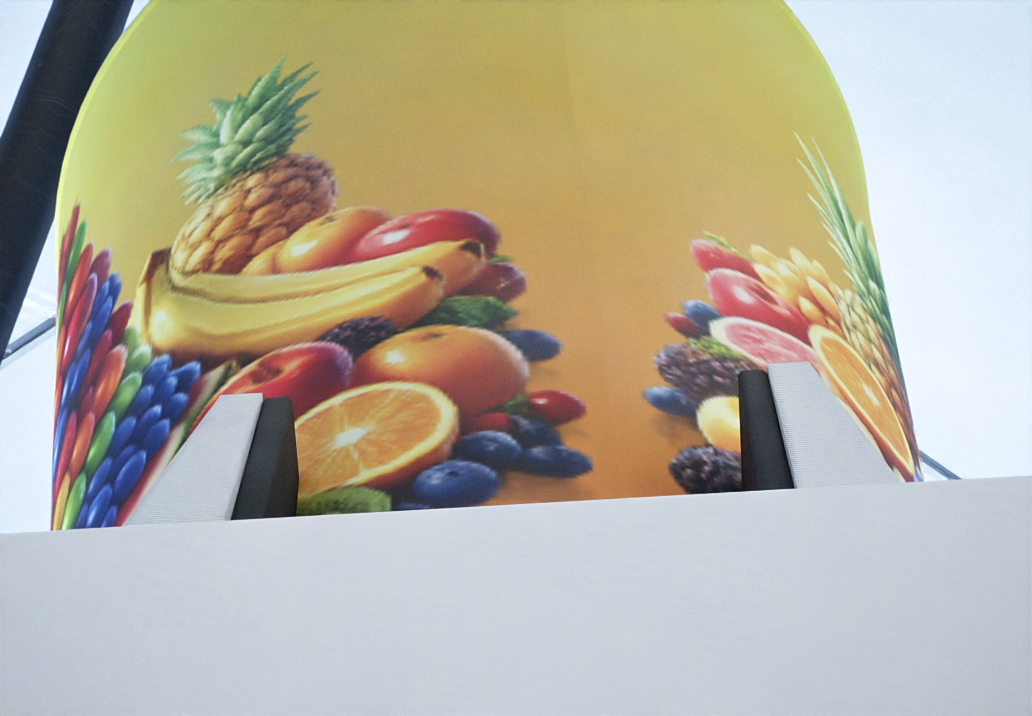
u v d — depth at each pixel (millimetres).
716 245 233
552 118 242
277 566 101
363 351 215
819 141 270
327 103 247
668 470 203
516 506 105
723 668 91
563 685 90
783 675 90
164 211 250
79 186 279
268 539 103
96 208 267
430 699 90
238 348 223
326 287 224
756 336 224
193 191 248
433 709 89
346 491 201
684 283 225
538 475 199
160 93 269
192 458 190
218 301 230
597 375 210
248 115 252
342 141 241
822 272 244
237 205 241
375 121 242
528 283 220
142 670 93
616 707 88
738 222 238
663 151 242
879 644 92
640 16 262
